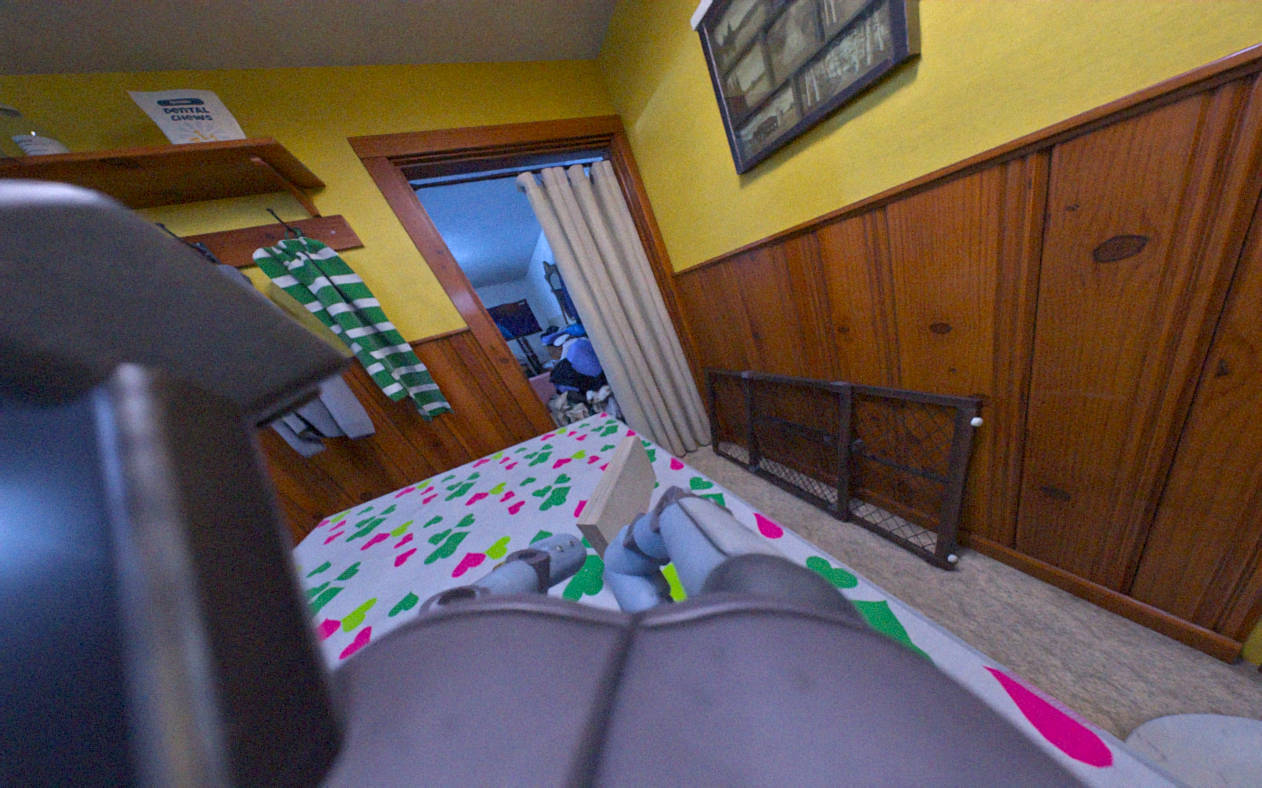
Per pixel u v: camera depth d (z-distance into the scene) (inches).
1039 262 17.79
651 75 33.70
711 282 42.09
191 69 28.03
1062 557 24.11
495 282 166.91
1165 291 14.92
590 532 10.65
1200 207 13.22
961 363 23.13
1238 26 11.31
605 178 43.55
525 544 15.07
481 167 40.27
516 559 4.18
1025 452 22.72
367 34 29.16
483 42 33.03
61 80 25.81
